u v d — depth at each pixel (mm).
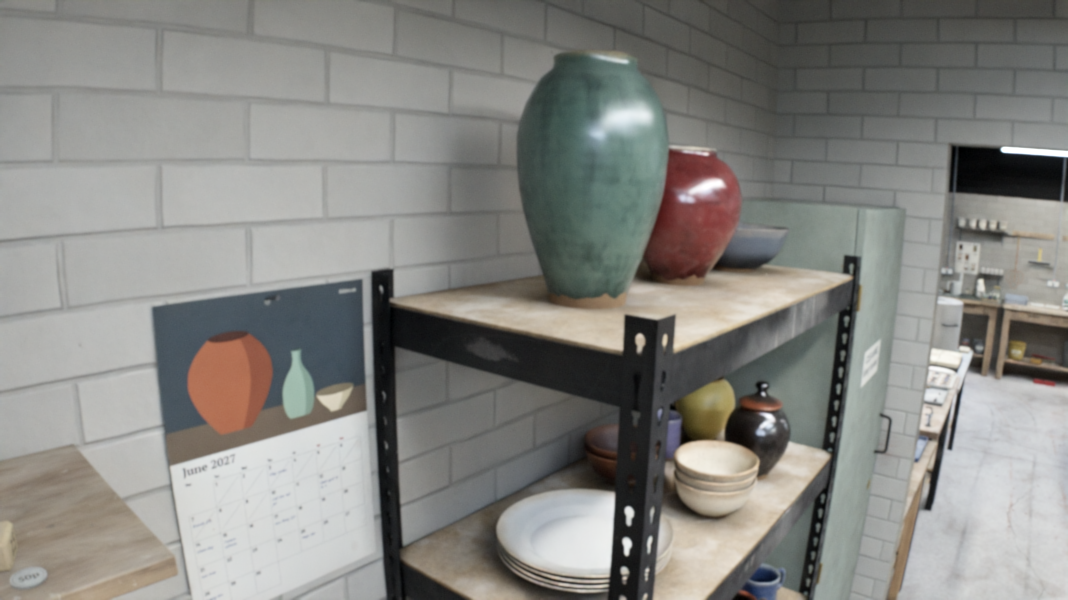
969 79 1743
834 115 2005
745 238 1278
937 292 1921
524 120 891
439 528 1106
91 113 603
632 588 721
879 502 2045
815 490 1341
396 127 935
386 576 1009
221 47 709
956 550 3400
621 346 720
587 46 1266
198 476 745
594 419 1452
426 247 1012
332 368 893
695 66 1629
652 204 894
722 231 1101
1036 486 4138
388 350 927
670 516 1161
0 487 499
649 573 733
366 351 944
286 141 799
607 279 906
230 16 710
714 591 938
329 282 880
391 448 952
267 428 819
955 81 1768
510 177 1142
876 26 1884
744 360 884
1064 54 1570
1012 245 6941
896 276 1857
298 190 823
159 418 705
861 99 1946
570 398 1369
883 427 2019
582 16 1241
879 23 1877
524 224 1187
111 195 634
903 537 2916
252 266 785
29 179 562
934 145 1832
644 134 849
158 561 433
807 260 1519
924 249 1889
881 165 1937
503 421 1208
